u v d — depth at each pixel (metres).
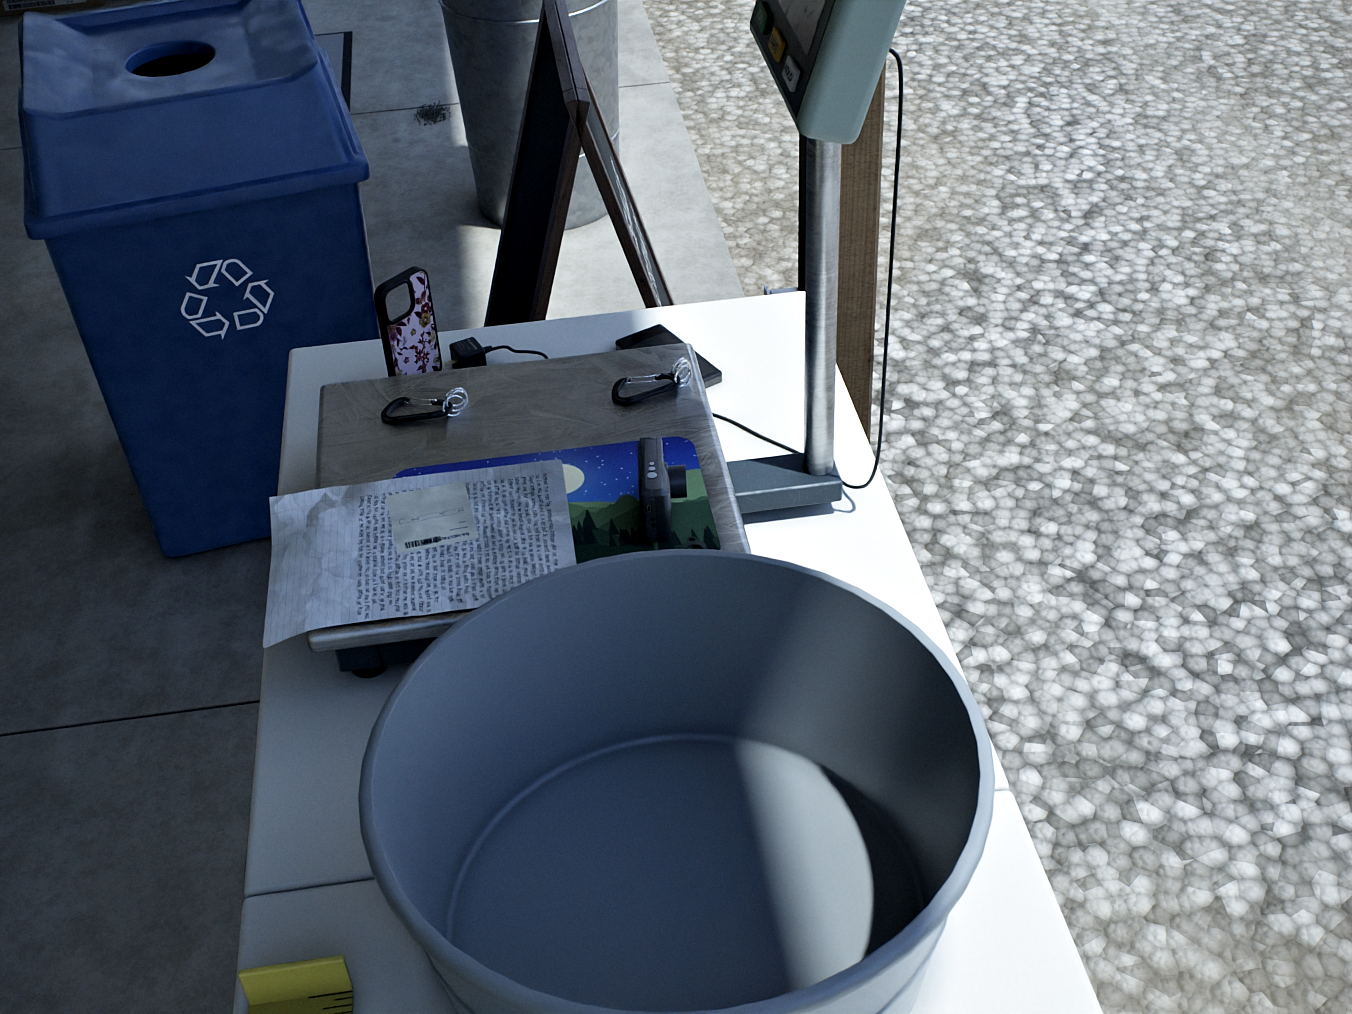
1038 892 1.287
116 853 2.314
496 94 3.494
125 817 2.367
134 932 2.203
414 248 3.680
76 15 2.634
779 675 1.368
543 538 1.529
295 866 1.343
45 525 2.928
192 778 2.422
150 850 2.316
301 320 2.607
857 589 1.285
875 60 1.270
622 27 4.657
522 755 1.368
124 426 2.626
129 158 2.365
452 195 3.878
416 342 1.866
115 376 2.564
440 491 1.594
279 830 1.374
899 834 1.321
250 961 1.270
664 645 1.375
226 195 2.414
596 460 1.624
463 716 1.298
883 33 1.257
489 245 3.675
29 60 2.454
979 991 1.218
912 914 1.265
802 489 1.647
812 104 1.288
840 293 2.105
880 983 1.054
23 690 2.590
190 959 2.164
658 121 4.150
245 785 2.406
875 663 1.292
